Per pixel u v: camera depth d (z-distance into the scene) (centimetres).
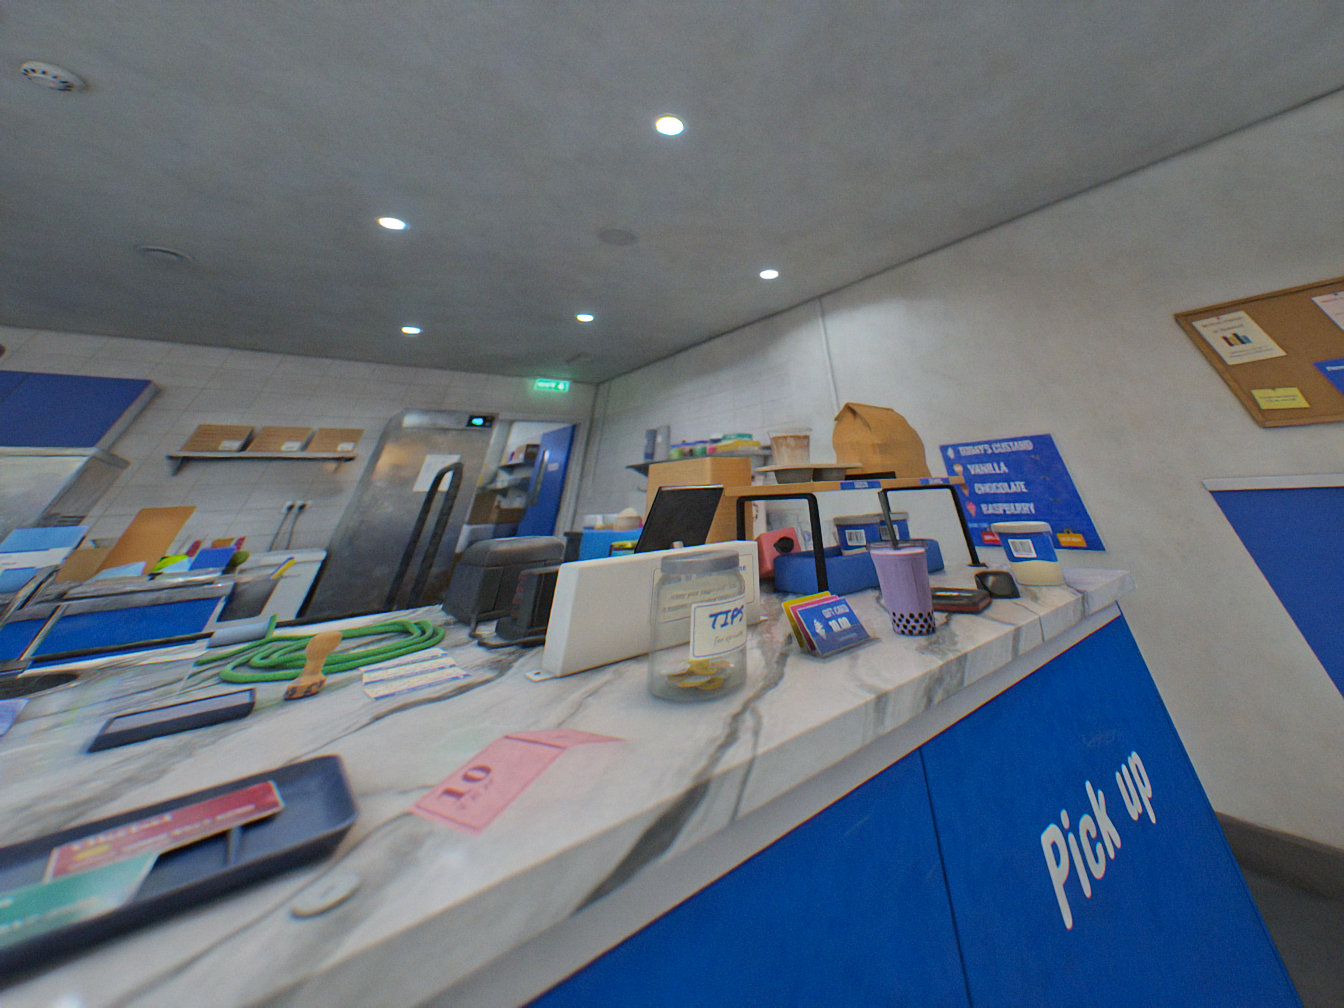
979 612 63.2
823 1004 30.1
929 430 223.3
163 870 23.7
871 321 278.5
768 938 30.2
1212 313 165.4
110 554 178.0
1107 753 60.1
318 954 19.1
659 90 152.1
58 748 38.3
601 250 247.4
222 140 162.6
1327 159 161.7
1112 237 201.2
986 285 234.4
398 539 308.2
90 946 19.9
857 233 244.4
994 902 40.6
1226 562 139.1
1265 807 117.4
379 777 31.6
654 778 29.8
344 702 44.5
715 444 300.6
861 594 77.5
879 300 281.0
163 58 132.9
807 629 51.4
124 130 156.3
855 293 298.0
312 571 279.0
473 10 124.5
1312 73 159.3
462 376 445.1
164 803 28.1
